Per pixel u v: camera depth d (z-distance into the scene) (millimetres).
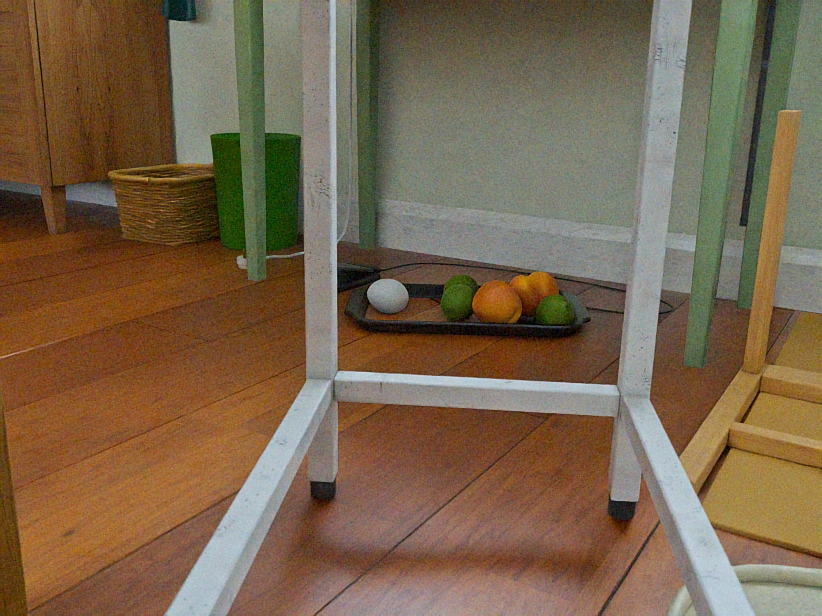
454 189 1916
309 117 719
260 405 1058
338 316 1453
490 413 1049
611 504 799
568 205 1773
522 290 1445
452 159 1901
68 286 1616
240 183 1917
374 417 1030
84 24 2063
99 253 1910
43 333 1327
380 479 872
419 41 1879
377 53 1900
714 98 1128
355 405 1064
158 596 670
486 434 987
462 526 783
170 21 2285
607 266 1740
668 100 686
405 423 1014
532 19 1724
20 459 899
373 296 1448
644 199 710
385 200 2021
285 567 713
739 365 1244
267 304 1519
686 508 561
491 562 726
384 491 847
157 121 2307
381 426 1004
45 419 1003
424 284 1589
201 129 2313
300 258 1902
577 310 1432
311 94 713
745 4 1081
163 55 2288
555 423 1021
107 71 2142
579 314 1408
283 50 2095
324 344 775
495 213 1866
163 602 663
